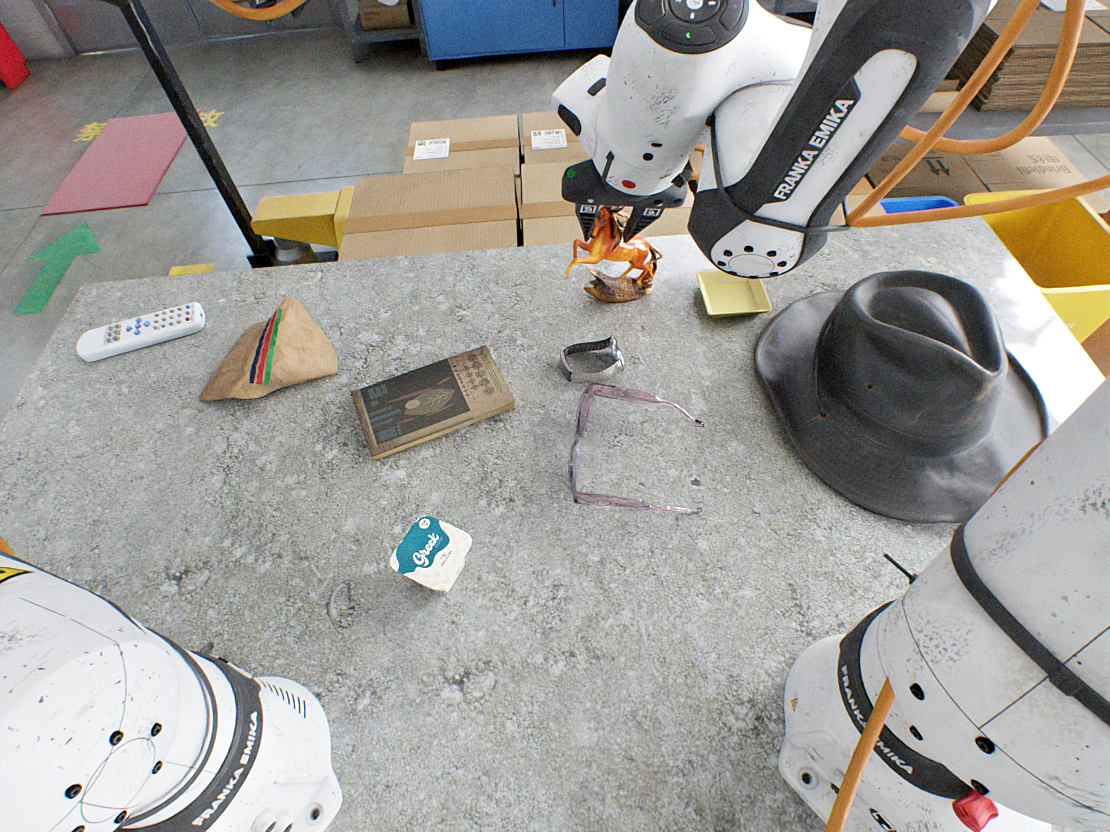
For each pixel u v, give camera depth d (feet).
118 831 1.230
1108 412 0.650
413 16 9.789
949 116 1.045
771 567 1.986
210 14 10.385
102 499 2.249
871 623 1.405
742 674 1.796
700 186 1.453
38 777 0.644
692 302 2.722
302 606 1.977
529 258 2.947
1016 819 1.327
